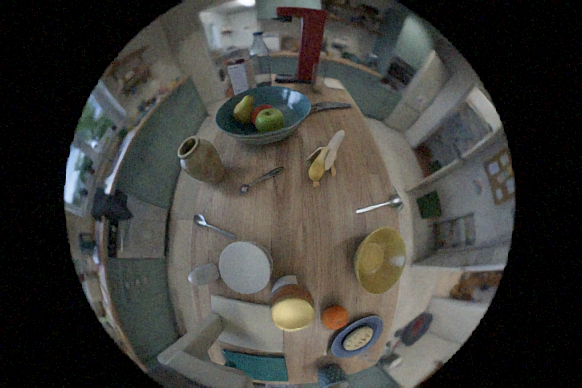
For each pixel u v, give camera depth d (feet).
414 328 1.936
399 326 2.369
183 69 2.906
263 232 0.880
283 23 1.821
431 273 3.090
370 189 1.012
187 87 2.994
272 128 0.844
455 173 2.414
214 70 3.870
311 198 0.967
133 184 1.817
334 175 1.030
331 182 1.015
